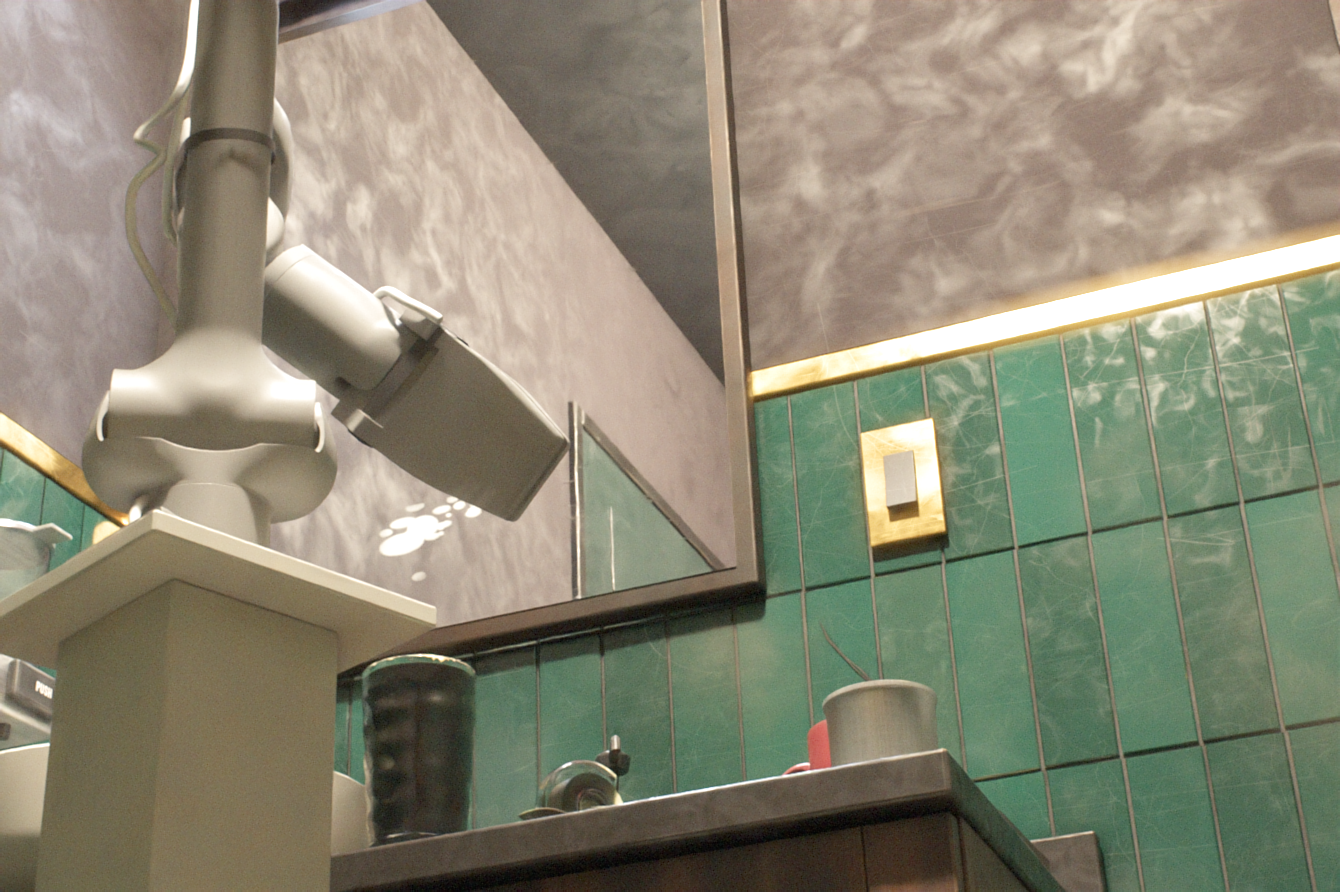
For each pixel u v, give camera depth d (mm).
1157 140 2016
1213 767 1744
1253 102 1997
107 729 1037
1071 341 1958
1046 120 2071
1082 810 1768
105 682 1053
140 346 2334
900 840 1299
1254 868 1698
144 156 2426
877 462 1963
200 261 1162
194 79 1204
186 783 1002
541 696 1999
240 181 1178
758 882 1320
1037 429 1932
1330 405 1841
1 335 2100
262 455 1123
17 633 1089
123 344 2303
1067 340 1960
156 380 1133
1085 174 2029
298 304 1323
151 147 1203
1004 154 2072
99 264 2291
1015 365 1968
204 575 1040
